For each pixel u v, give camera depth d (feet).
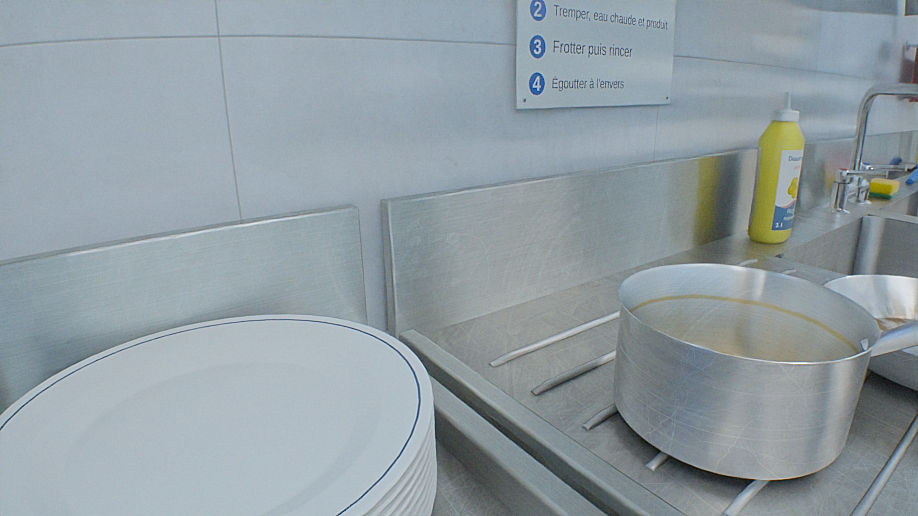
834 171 3.820
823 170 3.671
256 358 1.269
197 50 1.304
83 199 1.232
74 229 1.234
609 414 1.341
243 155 1.441
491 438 1.124
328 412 1.056
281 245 1.463
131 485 0.837
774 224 2.777
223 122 1.389
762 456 1.033
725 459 1.062
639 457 1.194
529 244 2.040
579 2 1.964
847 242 3.329
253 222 1.406
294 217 1.467
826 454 1.050
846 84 3.876
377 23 1.572
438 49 1.716
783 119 2.665
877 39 4.149
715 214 2.833
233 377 1.190
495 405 1.348
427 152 1.788
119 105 1.230
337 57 1.528
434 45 1.704
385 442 0.901
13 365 1.129
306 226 1.492
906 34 4.688
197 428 1.000
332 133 1.577
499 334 1.825
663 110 2.504
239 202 1.466
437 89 1.751
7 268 1.082
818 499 1.023
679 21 2.421
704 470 1.140
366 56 1.579
